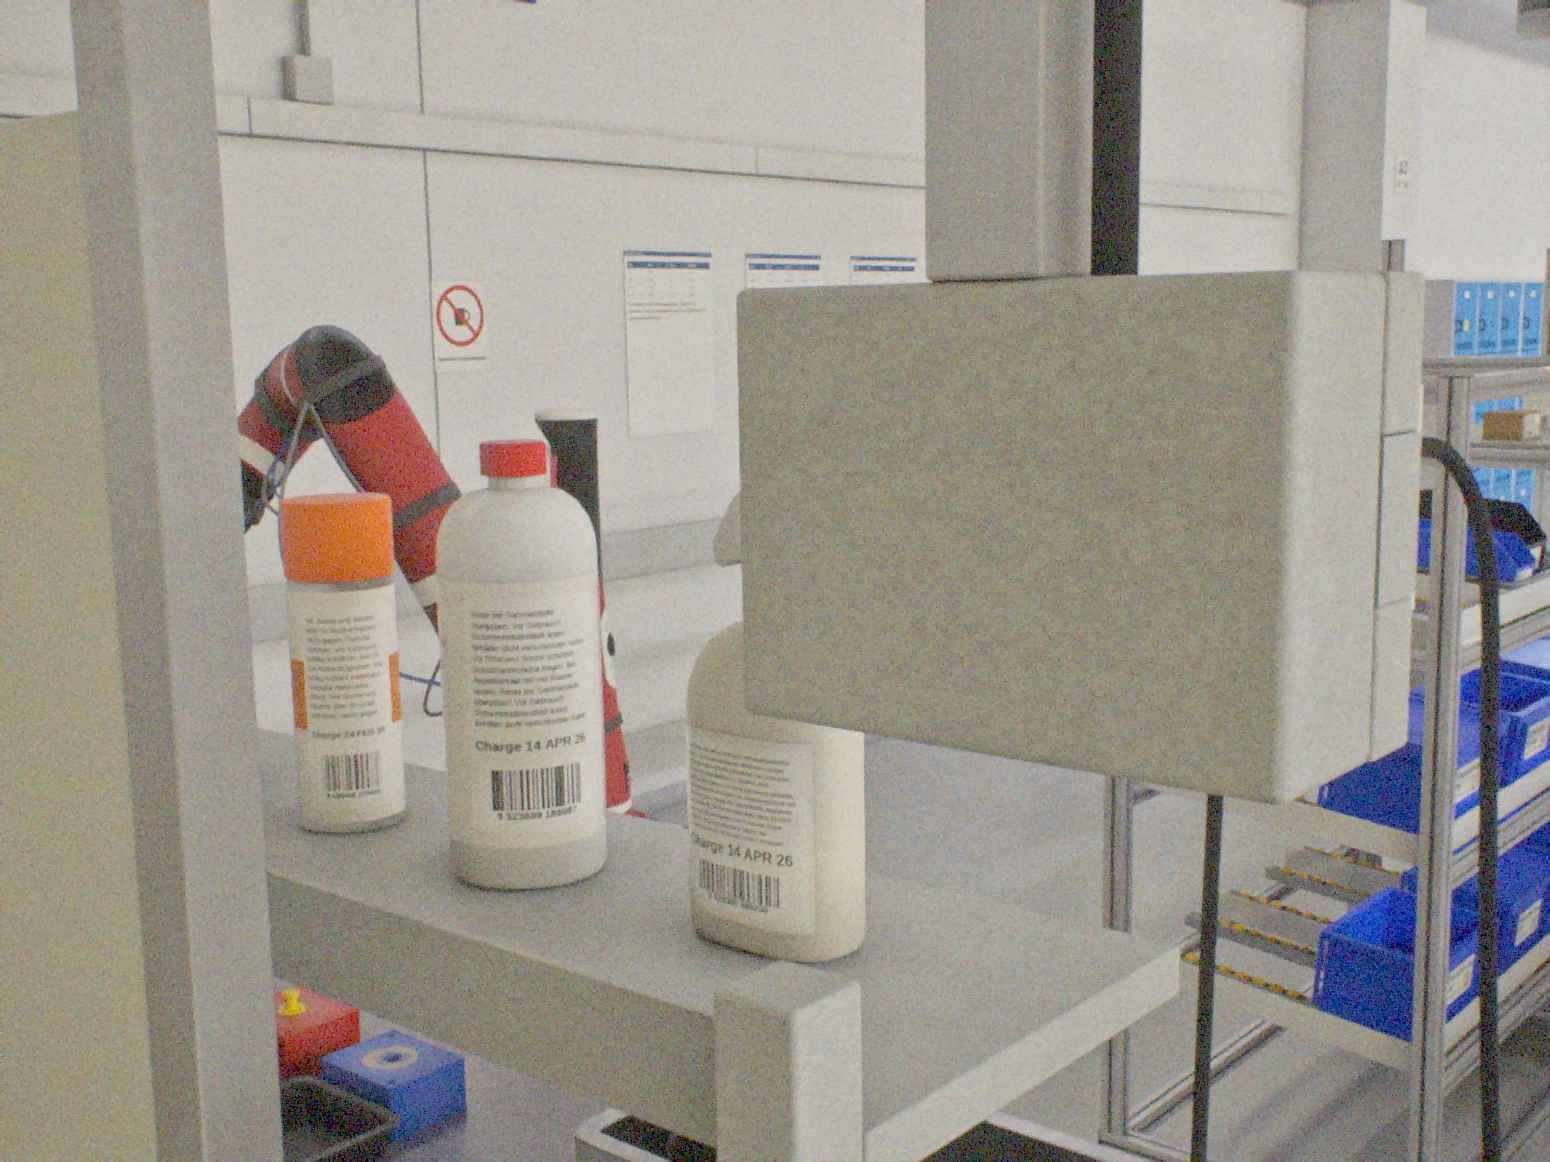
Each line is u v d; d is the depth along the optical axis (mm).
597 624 944
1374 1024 2933
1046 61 478
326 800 1040
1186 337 459
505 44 5190
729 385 6079
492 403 5267
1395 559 504
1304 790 469
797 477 551
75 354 748
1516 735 3068
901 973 806
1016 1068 728
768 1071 621
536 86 5295
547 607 910
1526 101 12139
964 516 512
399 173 4936
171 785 736
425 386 5069
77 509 764
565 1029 743
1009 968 810
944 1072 701
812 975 645
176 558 722
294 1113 1679
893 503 528
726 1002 630
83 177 719
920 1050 722
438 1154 1619
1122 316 471
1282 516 449
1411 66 9353
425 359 5061
